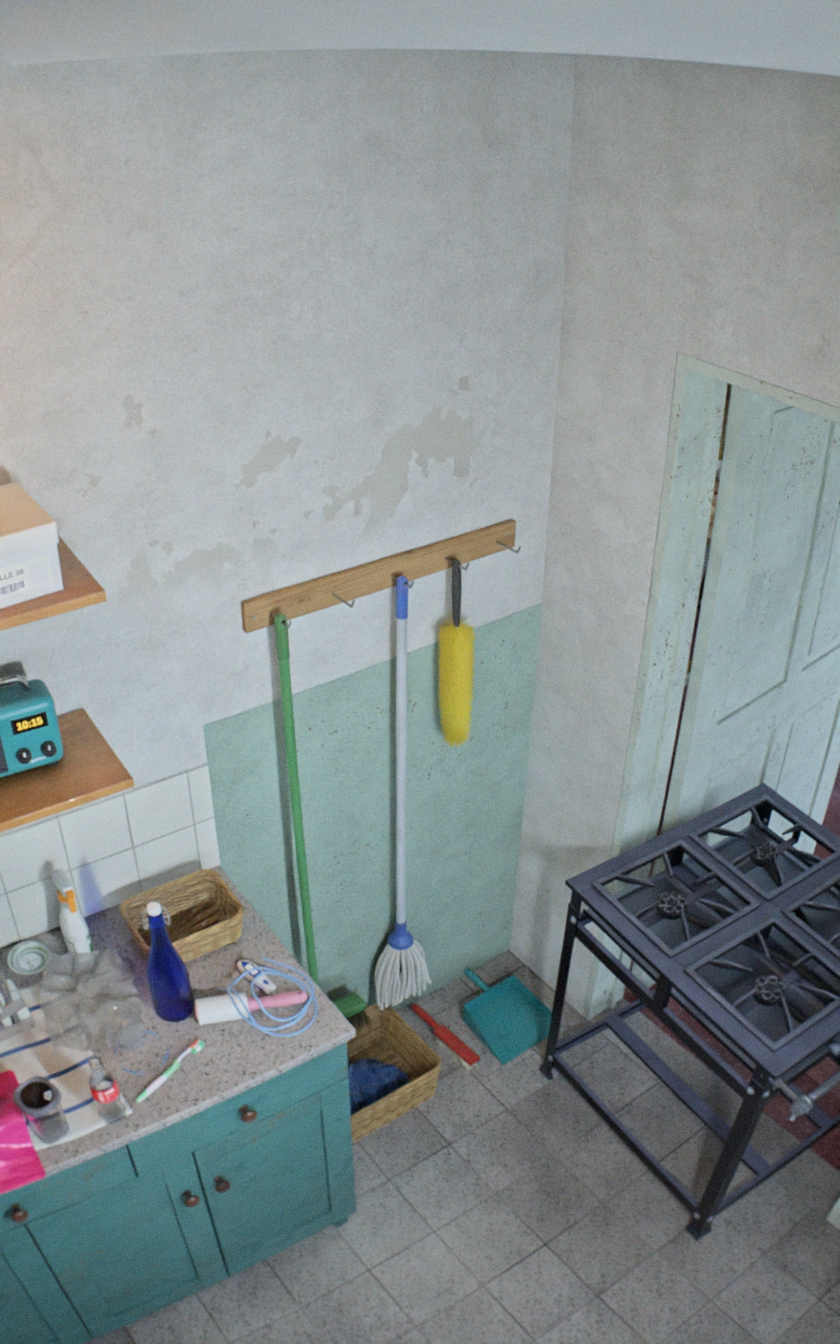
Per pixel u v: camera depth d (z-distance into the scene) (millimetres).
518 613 2650
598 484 2419
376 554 2300
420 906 2843
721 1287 2079
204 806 2236
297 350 2003
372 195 1981
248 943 2105
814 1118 2438
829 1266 2098
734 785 2890
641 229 2130
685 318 2093
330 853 2542
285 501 2107
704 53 144
